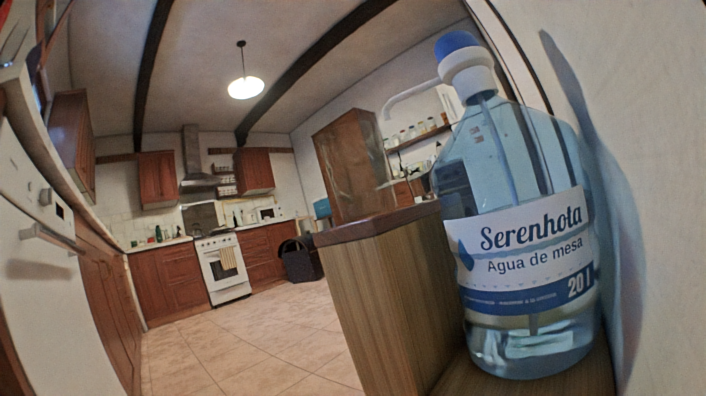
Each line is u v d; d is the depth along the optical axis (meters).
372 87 3.386
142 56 1.404
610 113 0.134
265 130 4.298
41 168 0.230
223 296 2.636
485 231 0.282
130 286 1.847
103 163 2.179
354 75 3.335
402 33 2.544
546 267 0.236
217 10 1.479
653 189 0.086
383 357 0.340
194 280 2.458
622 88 0.093
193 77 2.204
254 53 2.255
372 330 0.347
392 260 0.333
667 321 0.055
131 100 1.971
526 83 1.148
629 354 0.116
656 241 0.087
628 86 0.082
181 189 2.801
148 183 2.452
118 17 0.930
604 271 0.267
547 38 0.219
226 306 2.599
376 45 2.714
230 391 0.809
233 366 1.059
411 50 2.884
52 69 0.600
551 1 0.133
